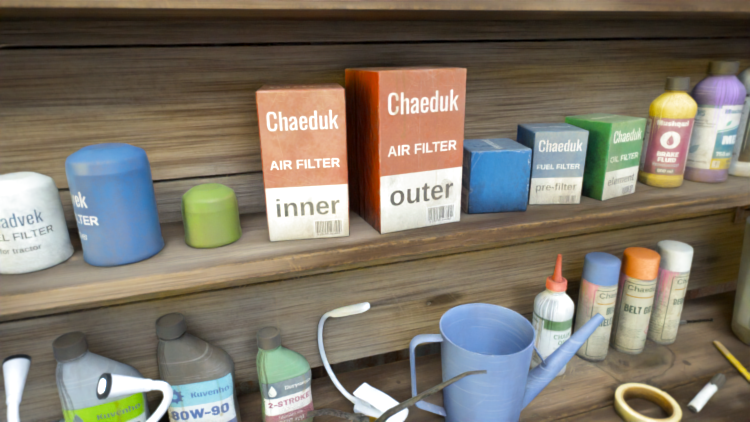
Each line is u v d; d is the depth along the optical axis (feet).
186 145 2.266
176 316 2.287
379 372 3.010
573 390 2.821
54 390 2.425
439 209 2.204
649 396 2.717
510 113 2.738
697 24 2.942
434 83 2.009
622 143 2.475
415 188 2.122
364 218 2.290
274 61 2.272
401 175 2.075
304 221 2.054
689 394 2.774
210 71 2.201
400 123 2.002
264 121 1.900
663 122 2.652
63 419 2.323
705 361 3.057
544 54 2.691
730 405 2.684
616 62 2.851
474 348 2.687
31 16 1.732
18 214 1.746
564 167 2.421
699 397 2.673
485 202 2.346
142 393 2.261
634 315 3.046
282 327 2.709
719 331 3.372
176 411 2.315
